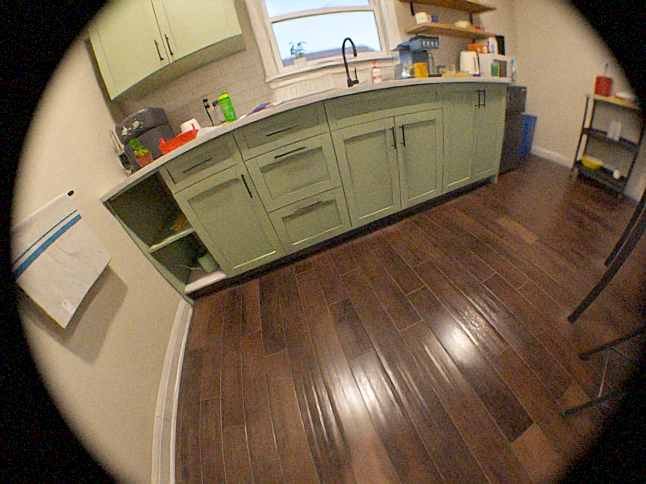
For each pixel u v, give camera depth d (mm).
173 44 640
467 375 608
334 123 935
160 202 1194
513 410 448
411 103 992
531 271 843
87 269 478
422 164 1234
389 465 443
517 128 1398
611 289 555
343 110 919
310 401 672
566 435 289
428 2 1025
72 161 489
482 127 1217
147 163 744
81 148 542
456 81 946
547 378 469
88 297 486
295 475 452
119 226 775
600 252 727
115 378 459
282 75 1151
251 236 1123
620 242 547
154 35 565
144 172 710
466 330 747
